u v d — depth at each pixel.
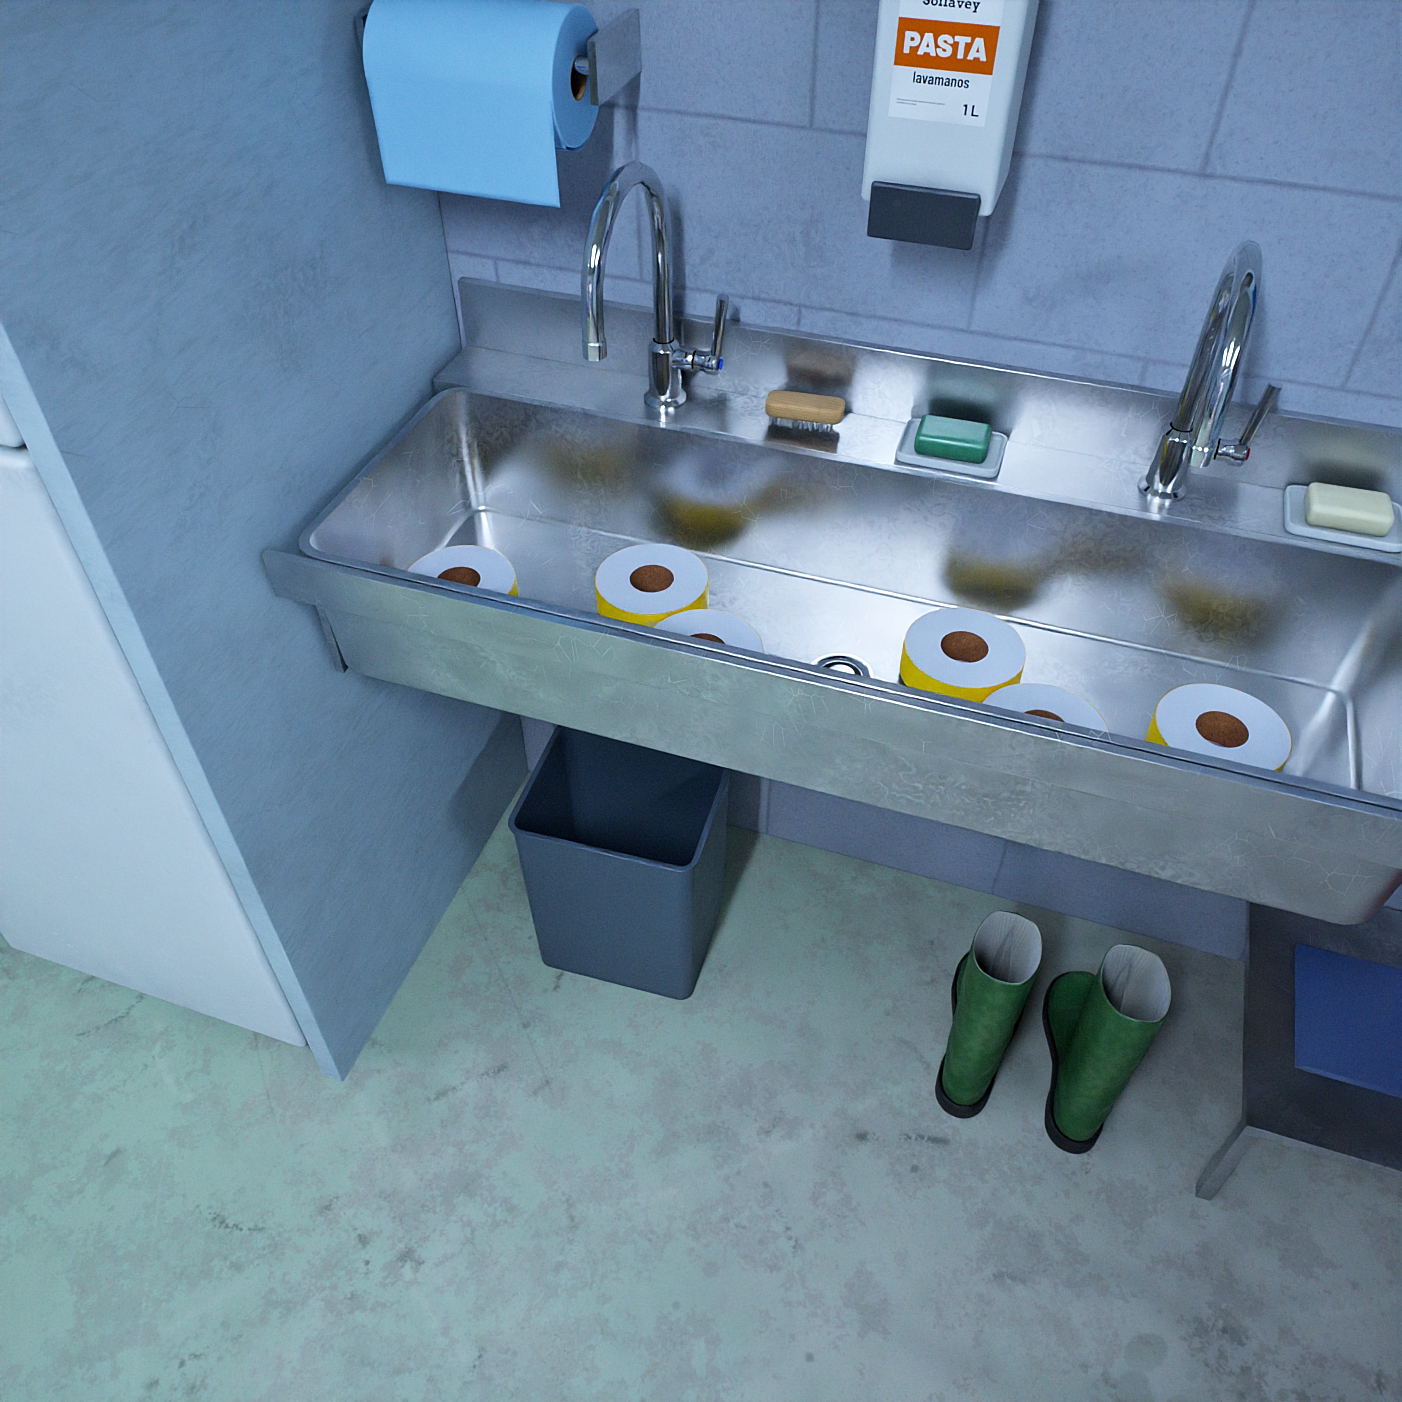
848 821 1.996
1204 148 1.141
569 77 1.176
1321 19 1.042
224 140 1.083
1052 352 1.328
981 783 1.149
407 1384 1.473
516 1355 1.496
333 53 1.200
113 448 1.041
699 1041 1.807
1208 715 1.265
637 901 1.685
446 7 1.166
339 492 1.393
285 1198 1.638
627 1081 1.761
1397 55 1.042
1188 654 1.384
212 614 1.222
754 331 1.416
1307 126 1.100
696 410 1.453
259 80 1.108
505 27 1.146
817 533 1.449
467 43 1.155
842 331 1.395
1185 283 1.230
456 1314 1.531
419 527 1.488
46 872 1.622
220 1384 1.474
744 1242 1.594
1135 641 1.397
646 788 1.845
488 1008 1.849
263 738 1.360
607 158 1.348
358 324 1.351
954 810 1.191
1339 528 1.261
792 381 1.445
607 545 1.543
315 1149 1.688
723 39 1.220
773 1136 1.700
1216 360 1.023
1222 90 1.103
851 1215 1.620
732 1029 1.822
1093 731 1.062
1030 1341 1.506
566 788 1.865
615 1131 1.706
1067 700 1.270
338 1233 1.604
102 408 1.018
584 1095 1.745
